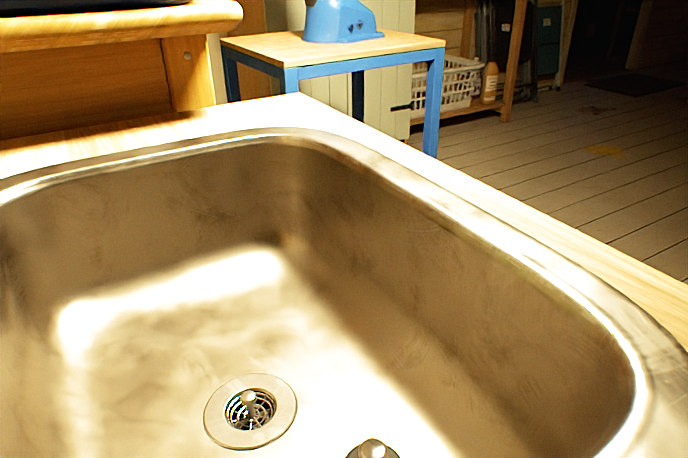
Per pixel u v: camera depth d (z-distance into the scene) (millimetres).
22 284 416
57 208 442
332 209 508
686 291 283
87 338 450
